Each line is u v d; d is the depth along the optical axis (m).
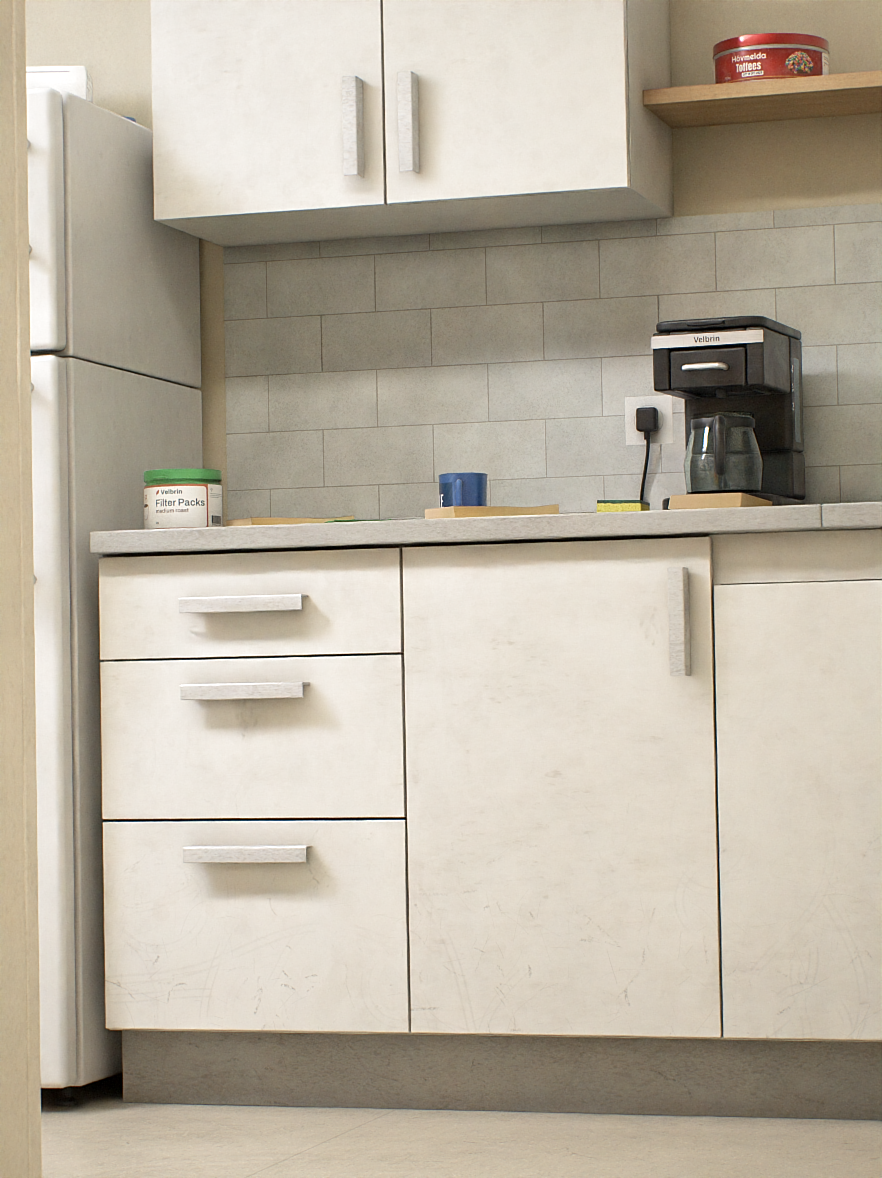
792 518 4.306
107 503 4.789
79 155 4.722
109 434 4.805
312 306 5.170
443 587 4.489
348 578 4.534
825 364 4.905
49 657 4.599
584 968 4.408
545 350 5.045
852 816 4.298
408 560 4.506
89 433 4.728
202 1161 4.078
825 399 4.903
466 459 5.081
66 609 4.623
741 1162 3.981
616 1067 4.461
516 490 5.053
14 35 1.182
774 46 4.748
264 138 4.862
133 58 5.292
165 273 5.055
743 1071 4.405
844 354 4.896
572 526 4.402
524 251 5.061
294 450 5.173
